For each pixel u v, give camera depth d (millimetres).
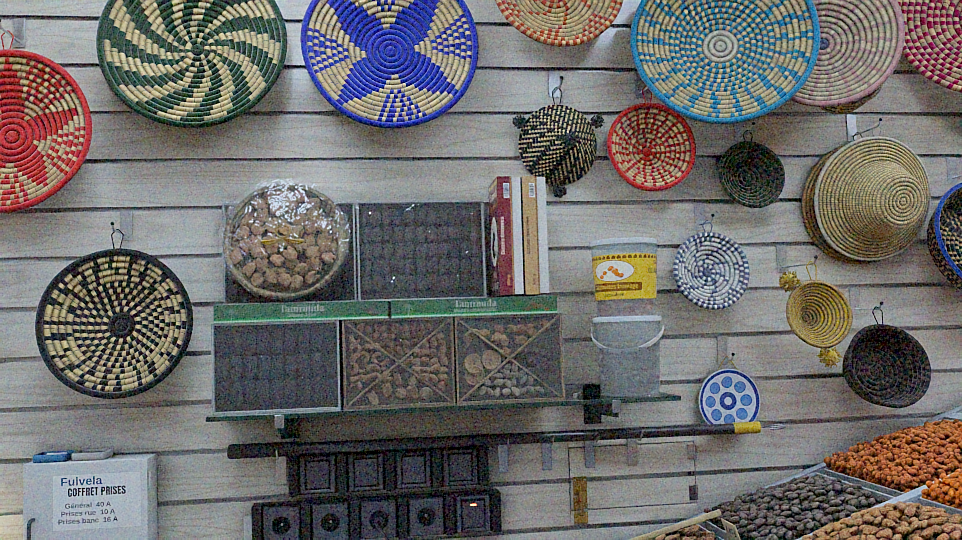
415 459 1841
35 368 1792
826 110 1979
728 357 1965
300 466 1812
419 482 1845
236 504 1826
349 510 1823
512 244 1769
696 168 2013
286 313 1696
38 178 1750
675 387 1970
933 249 1970
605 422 1943
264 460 1840
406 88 1876
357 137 1914
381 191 1913
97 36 1771
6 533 1763
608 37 2007
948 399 2056
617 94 2001
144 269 1772
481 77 1961
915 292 2064
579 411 1937
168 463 1814
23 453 1778
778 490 1816
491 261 1878
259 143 1885
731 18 1935
